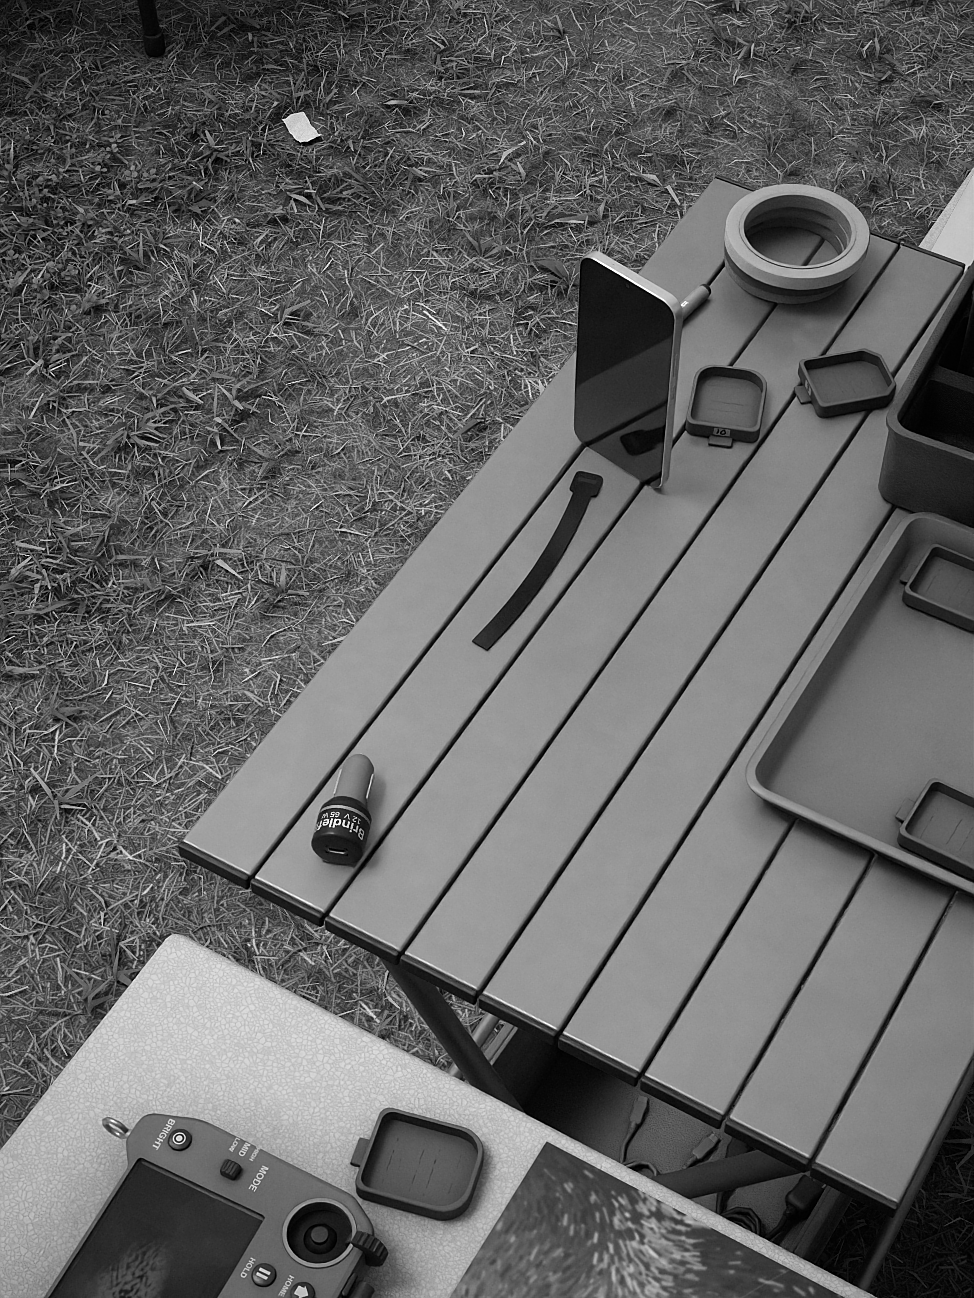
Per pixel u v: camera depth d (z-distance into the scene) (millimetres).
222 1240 1152
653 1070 1249
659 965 1291
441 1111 1233
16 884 2155
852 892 1326
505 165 2827
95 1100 1237
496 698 1412
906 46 2980
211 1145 1181
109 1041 1260
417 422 2545
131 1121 1230
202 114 2873
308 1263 1140
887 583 1464
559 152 2843
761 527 1502
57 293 2679
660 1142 1981
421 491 2479
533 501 1517
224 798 1364
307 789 1369
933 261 1667
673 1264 1177
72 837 2192
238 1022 1268
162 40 2952
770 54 2969
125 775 2223
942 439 1530
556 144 2853
